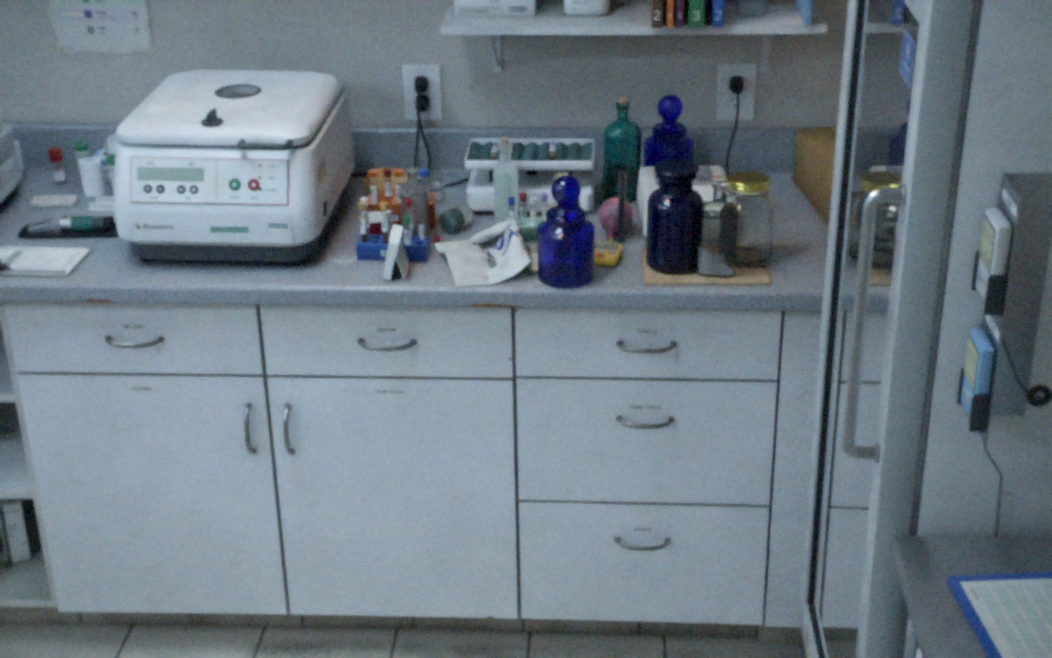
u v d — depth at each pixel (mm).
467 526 3020
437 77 3241
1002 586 1893
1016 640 1796
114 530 3070
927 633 1814
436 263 2853
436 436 2932
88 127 3320
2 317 2893
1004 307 1811
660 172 2709
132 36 3244
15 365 2914
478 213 3081
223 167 2766
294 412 2926
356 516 3024
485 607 3104
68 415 2956
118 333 2871
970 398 1896
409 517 3018
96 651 3227
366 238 2864
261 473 2991
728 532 2990
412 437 2936
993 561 1947
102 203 3150
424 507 3006
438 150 3295
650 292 2729
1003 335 1921
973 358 1878
